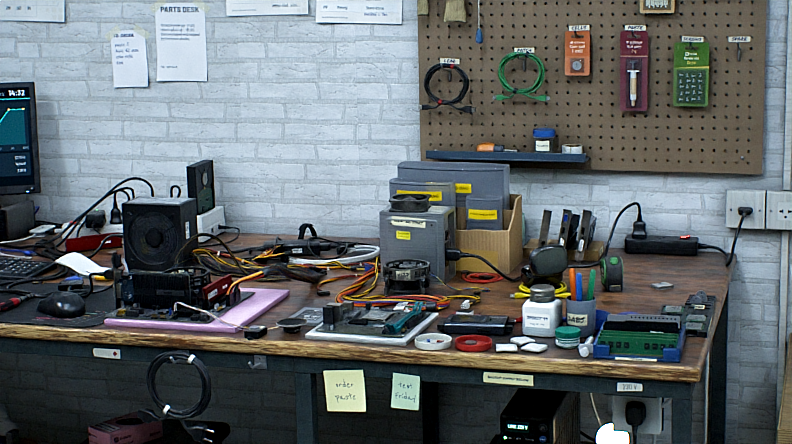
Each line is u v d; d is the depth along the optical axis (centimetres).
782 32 314.8
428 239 301.9
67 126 369.0
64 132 369.6
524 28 328.4
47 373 385.6
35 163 363.3
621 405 258.3
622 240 334.1
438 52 335.3
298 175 353.7
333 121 348.3
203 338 268.9
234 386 370.4
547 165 333.3
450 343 258.5
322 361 263.9
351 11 341.2
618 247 334.7
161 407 272.0
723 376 328.0
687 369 243.9
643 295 290.6
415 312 274.4
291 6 345.0
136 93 361.7
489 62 332.3
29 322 280.3
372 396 360.0
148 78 359.9
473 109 331.6
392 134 344.8
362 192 349.9
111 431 312.5
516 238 316.1
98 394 382.4
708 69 316.6
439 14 335.6
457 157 332.6
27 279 312.0
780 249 324.3
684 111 322.0
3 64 370.7
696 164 323.6
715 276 304.5
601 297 289.8
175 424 329.3
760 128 318.0
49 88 368.3
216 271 319.3
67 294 284.6
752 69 316.0
